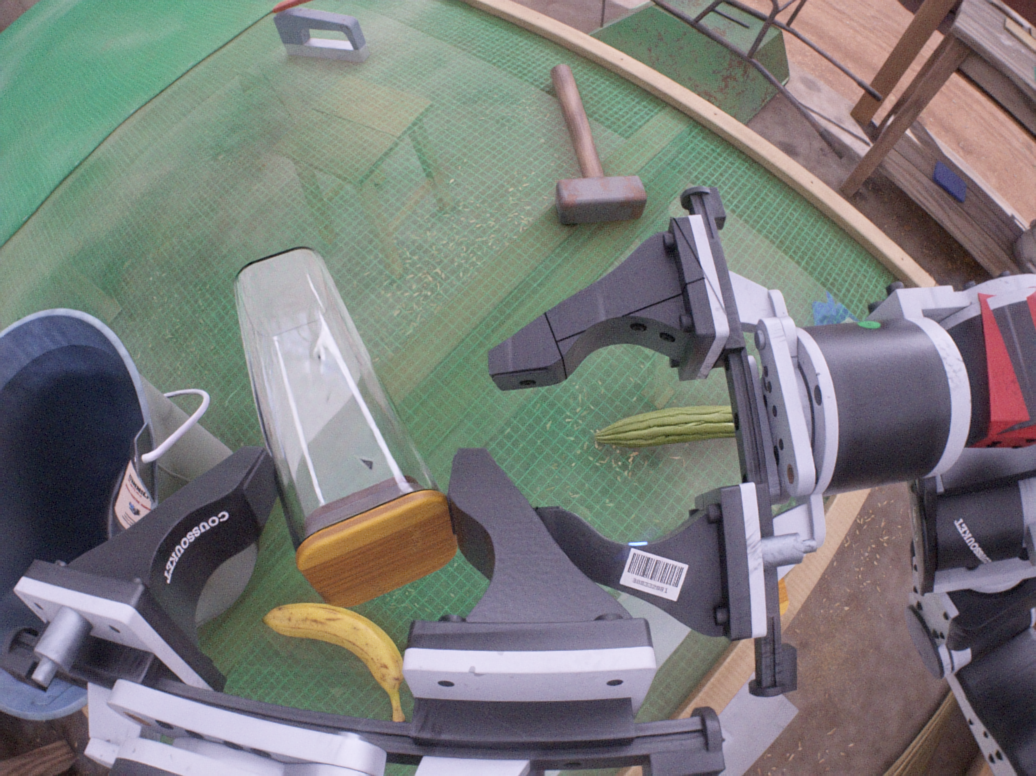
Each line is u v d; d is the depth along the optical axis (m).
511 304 0.597
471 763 0.076
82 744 1.031
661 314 0.152
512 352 0.163
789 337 0.135
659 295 0.154
